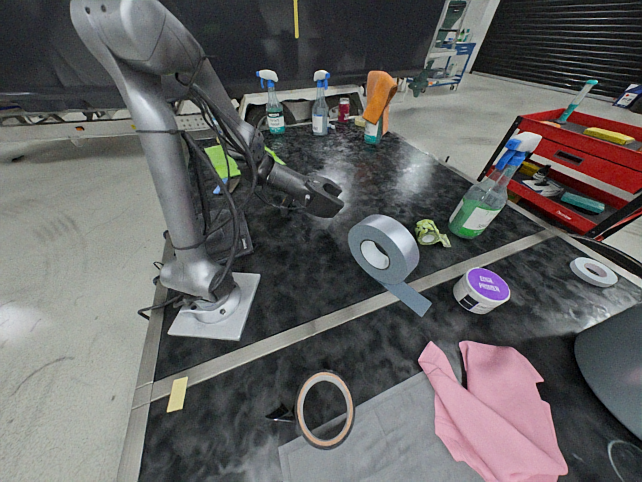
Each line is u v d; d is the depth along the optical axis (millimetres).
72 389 1010
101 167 2556
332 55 2159
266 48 1926
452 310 454
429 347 395
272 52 1964
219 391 358
